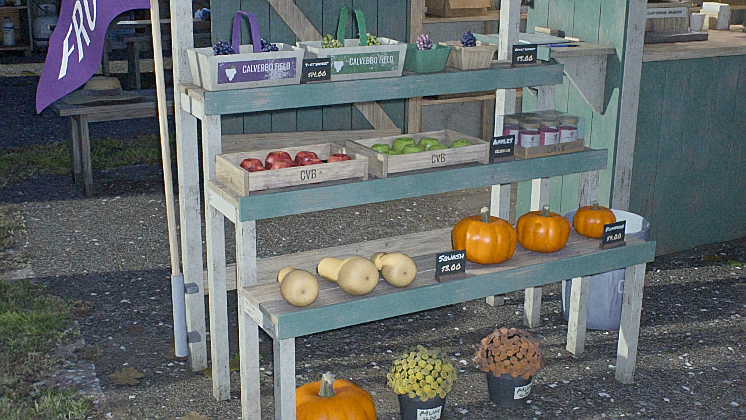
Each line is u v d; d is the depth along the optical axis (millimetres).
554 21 3972
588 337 3349
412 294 2489
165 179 2767
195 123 2839
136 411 2810
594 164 3001
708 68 3919
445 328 3406
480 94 5398
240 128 4942
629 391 2972
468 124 5822
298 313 2336
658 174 3939
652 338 3346
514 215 4679
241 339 2610
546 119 2990
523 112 4239
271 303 2422
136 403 2853
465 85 2976
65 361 3113
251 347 2603
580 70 3677
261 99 2659
